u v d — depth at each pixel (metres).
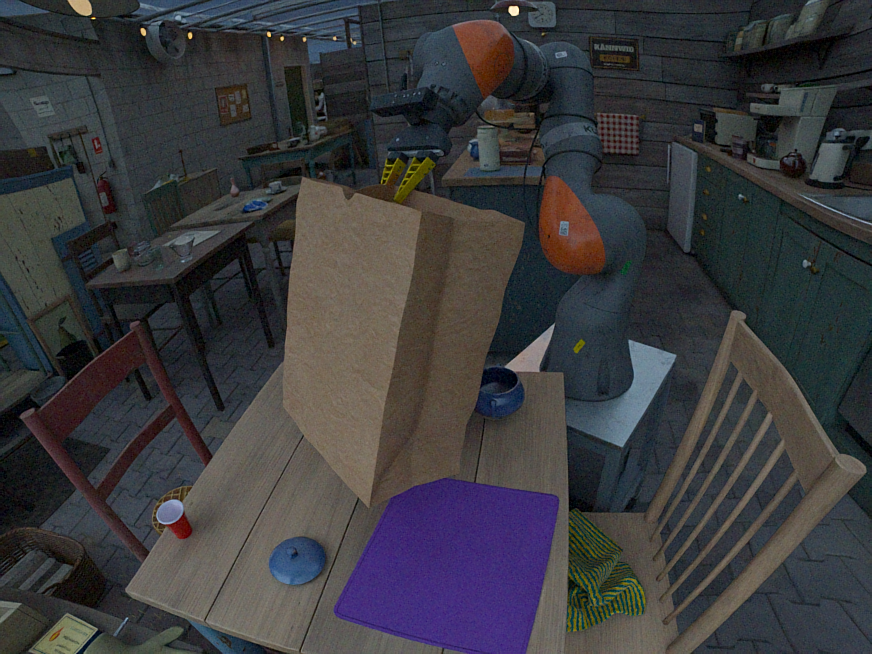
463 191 1.882
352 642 0.494
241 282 3.566
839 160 1.660
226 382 2.359
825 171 1.705
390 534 0.644
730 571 1.163
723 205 2.480
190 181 3.600
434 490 0.712
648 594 0.763
